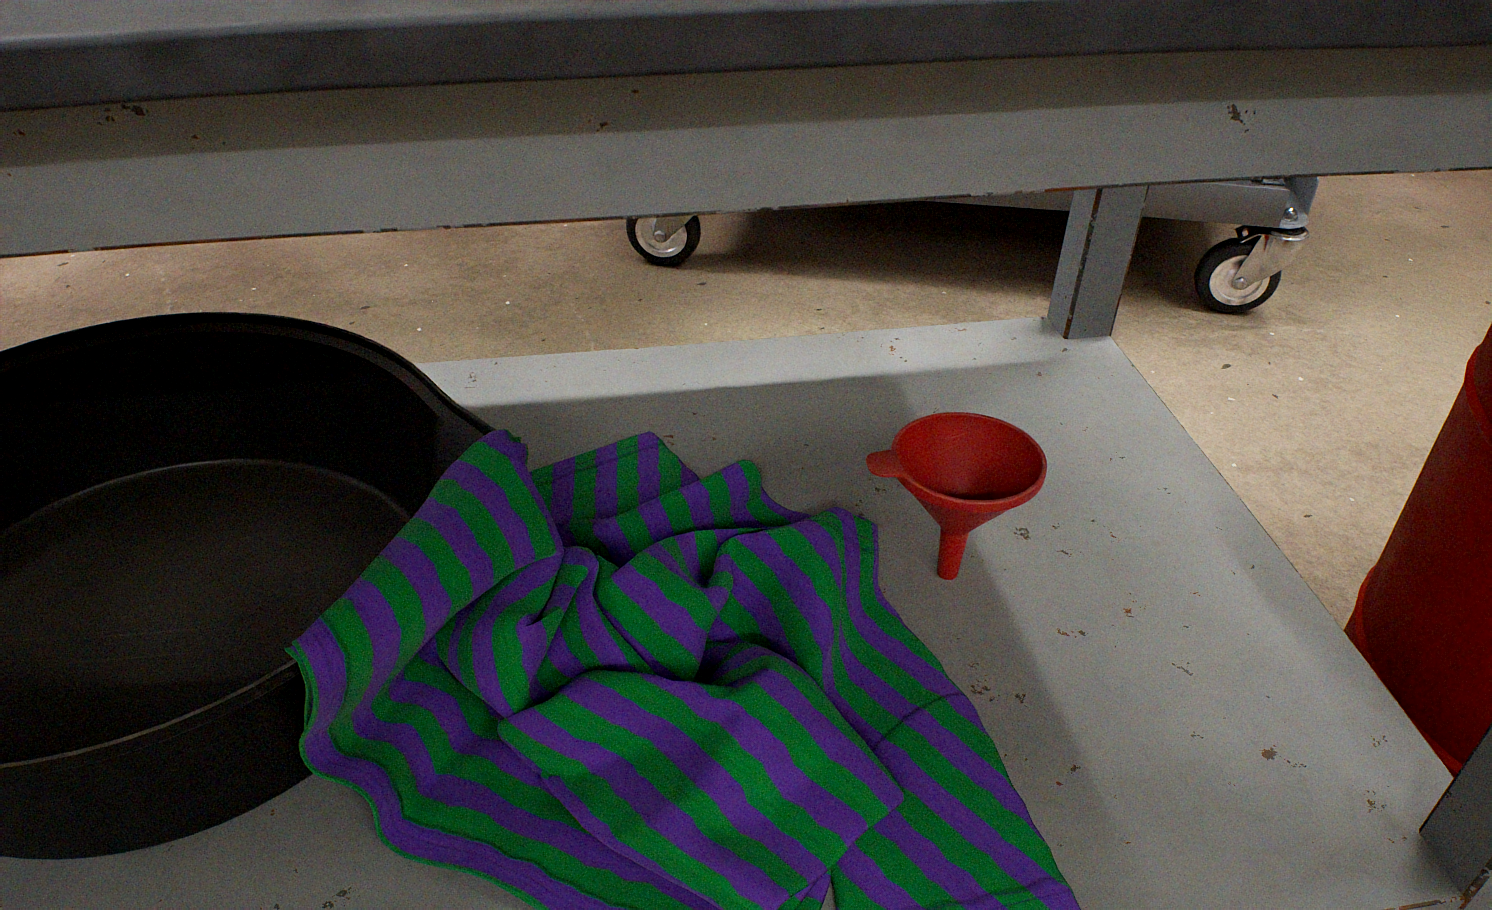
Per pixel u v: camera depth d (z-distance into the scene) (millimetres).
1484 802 495
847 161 236
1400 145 253
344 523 714
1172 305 1335
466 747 573
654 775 537
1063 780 566
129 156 214
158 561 685
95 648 629
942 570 676
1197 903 512
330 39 178
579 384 845
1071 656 631
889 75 226
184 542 699
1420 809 550
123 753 457
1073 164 244
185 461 756
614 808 530
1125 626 649
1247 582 678
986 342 893
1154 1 194
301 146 218
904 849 530
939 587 674
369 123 217
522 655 554
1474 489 626
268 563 684
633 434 795
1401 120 249
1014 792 557
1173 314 1319
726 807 519
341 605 507
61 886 515
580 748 548
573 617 584
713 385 844
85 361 707
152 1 185
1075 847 536
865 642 632
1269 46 202
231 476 751
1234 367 1230
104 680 611
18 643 631
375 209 228
